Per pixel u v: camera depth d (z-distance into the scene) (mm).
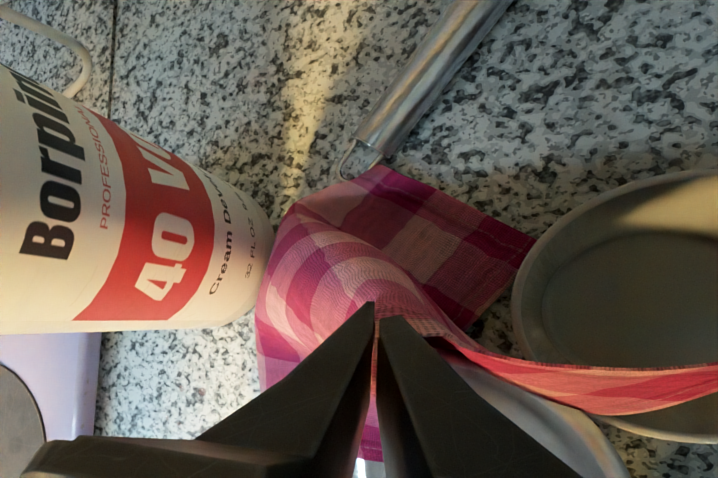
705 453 186
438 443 67
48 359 343
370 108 251
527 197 216
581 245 193
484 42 224
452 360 195
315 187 266
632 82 197
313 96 267
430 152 236
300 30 271
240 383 291
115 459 56
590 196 204
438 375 81
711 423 153
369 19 251
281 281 188
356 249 155
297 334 184
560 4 209
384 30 247
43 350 346
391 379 86
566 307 202
